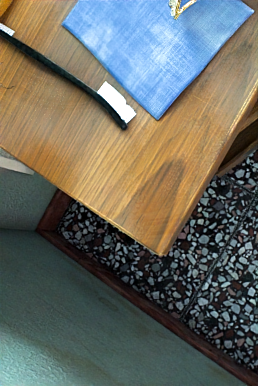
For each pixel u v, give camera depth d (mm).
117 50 374
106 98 369
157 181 353
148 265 1148
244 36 338
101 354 754
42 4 412
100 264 1197
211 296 1082
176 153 349
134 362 790
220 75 342
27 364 608
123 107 363
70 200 1247
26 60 412
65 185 383
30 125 402
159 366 828
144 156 359
